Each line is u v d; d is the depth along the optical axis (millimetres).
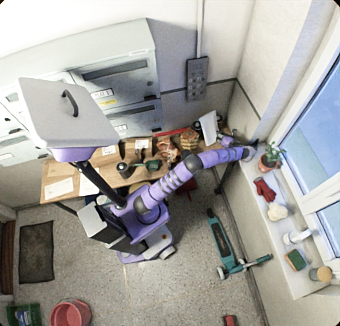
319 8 547
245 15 879
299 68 784
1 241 2006
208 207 2065
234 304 1637
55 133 460
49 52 740
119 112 934
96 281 1799
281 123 1083
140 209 1047
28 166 1534
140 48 692
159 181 1000
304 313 936
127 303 1698
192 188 2171
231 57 1082
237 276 1744
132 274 1814
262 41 864
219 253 1786
